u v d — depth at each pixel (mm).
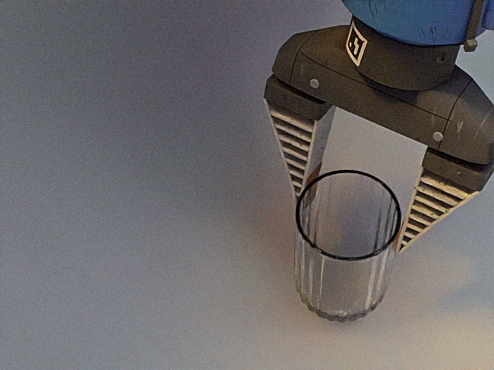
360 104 724
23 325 851
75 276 870
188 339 844
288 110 769
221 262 874
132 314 854
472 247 877
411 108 708
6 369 834
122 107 946
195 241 883
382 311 852
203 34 981
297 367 831
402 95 706
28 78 962
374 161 916
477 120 703
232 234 886
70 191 907
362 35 689
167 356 837
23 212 898
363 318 849
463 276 865
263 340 842
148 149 925
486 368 828
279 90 753
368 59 691
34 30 986
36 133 935
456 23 653
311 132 769
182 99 948
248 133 931
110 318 853
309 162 776
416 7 645
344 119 936
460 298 856
